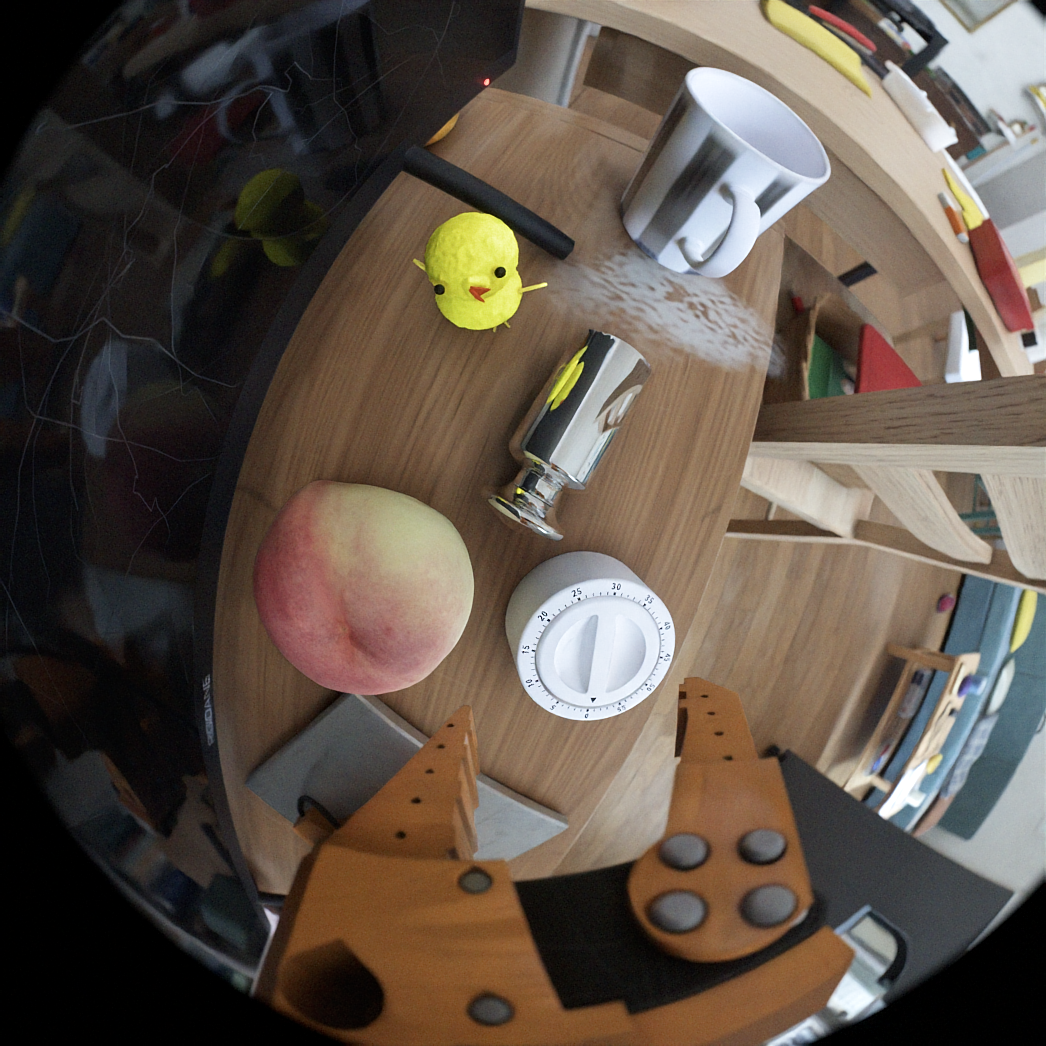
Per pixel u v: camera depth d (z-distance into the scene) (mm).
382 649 87
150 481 51
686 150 120
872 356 332
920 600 1165
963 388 106
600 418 139
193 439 66
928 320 1341
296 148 57
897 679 1116
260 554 84
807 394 345
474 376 169
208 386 68
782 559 962
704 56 156
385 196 164
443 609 102
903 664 1128
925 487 182
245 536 136
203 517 77
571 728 164
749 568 934
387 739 132
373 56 55
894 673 1108
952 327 710
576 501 175
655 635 136
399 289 163
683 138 116
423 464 161
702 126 104
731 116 136
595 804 162
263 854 90
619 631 139
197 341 58
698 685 88
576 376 141
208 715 72
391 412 159
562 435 135
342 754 124
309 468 148
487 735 154
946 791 644
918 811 671
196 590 75
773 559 955
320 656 80
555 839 153
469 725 72
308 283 98
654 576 180
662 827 817
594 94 973
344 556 89
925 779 781
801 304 471
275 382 146
